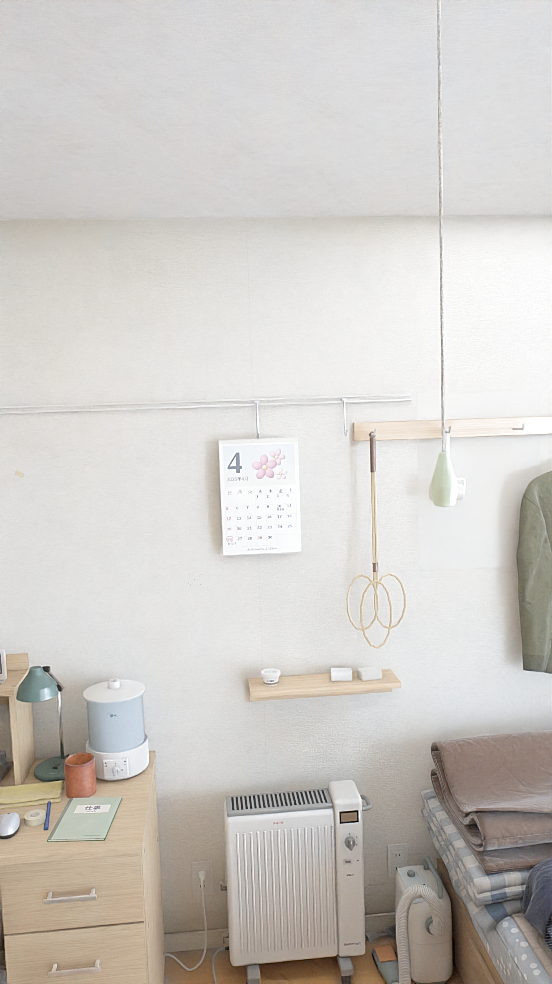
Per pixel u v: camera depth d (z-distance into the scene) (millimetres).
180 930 2507
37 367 2285
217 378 2340
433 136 1687
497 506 2470
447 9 1160
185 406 2326
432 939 2283
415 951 2293
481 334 2408
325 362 2368
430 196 2148
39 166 1793
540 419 2439
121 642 2393
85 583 2363
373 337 2375
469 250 2378
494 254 2387
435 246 2366
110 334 2296
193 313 2314
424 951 2285
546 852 2045
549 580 2412
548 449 2467
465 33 1235
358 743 2503
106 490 2341
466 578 2483
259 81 1384
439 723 2524
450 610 2489
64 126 1560
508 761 2334
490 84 1430
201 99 1452
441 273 471
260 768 2479
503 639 2517
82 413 2311
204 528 2383
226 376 2343
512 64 1351
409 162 1854
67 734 2405
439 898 2308
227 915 2518
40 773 2228
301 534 2415
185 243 2291
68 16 1143
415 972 2301
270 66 1327
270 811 2282
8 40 1208
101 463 2331
